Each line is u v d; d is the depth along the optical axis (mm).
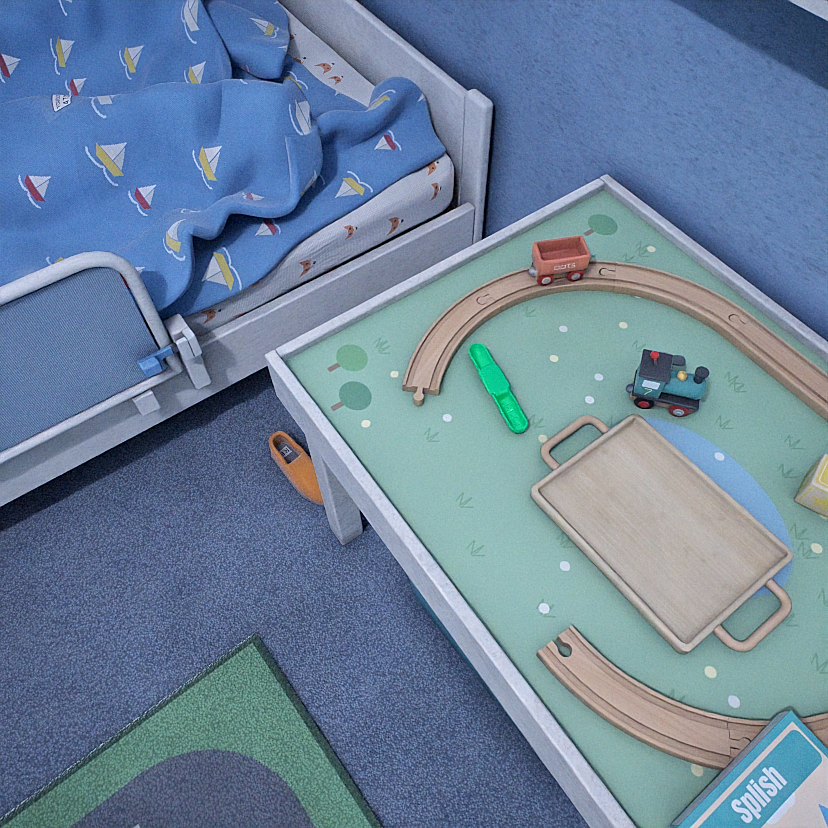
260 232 1090
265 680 1062
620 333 835
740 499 720
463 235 1283
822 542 694
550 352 822
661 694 622
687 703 617
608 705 609
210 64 1244
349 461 735
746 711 614
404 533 692
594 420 754
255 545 1182
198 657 1087
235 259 1055
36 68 1233
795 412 774
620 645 644
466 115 1135
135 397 1039
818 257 787
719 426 766
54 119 1006
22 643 1103
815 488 686
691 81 810
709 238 899
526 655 640
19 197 1016
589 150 999
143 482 1248
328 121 1103
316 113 1246
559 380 801
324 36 1406
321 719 1037
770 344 808
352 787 985
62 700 1058
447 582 665
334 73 1332
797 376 784
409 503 722
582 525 700
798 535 698
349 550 1175
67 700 1057
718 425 766
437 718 1035
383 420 776
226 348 1125
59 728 1037
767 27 710
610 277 867
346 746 1018
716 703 617
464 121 1150
